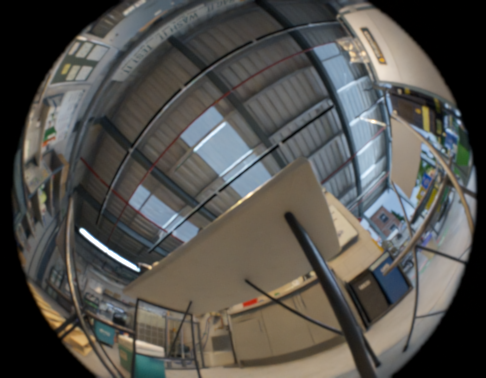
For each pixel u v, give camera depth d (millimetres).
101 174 2835
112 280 3719
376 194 5644
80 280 1975
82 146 1664
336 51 1849
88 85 689
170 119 2706
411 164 321
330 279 194
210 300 657
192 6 565
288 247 465
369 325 635
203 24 1421
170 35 1195
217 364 1090
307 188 338
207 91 2518
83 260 2886
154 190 3350
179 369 675
